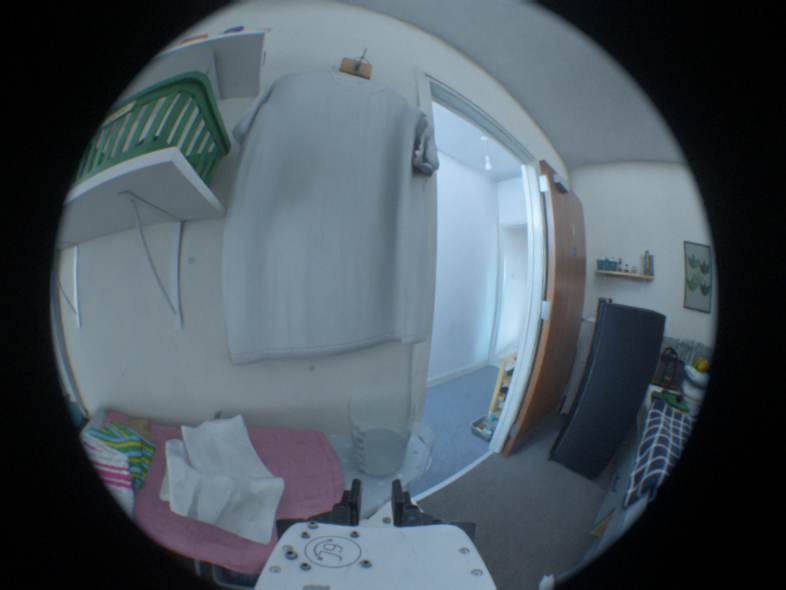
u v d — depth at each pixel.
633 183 0.701
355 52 0.334
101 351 0.140
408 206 0.424
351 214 0.372
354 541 0.052
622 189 0.862
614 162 0.827
